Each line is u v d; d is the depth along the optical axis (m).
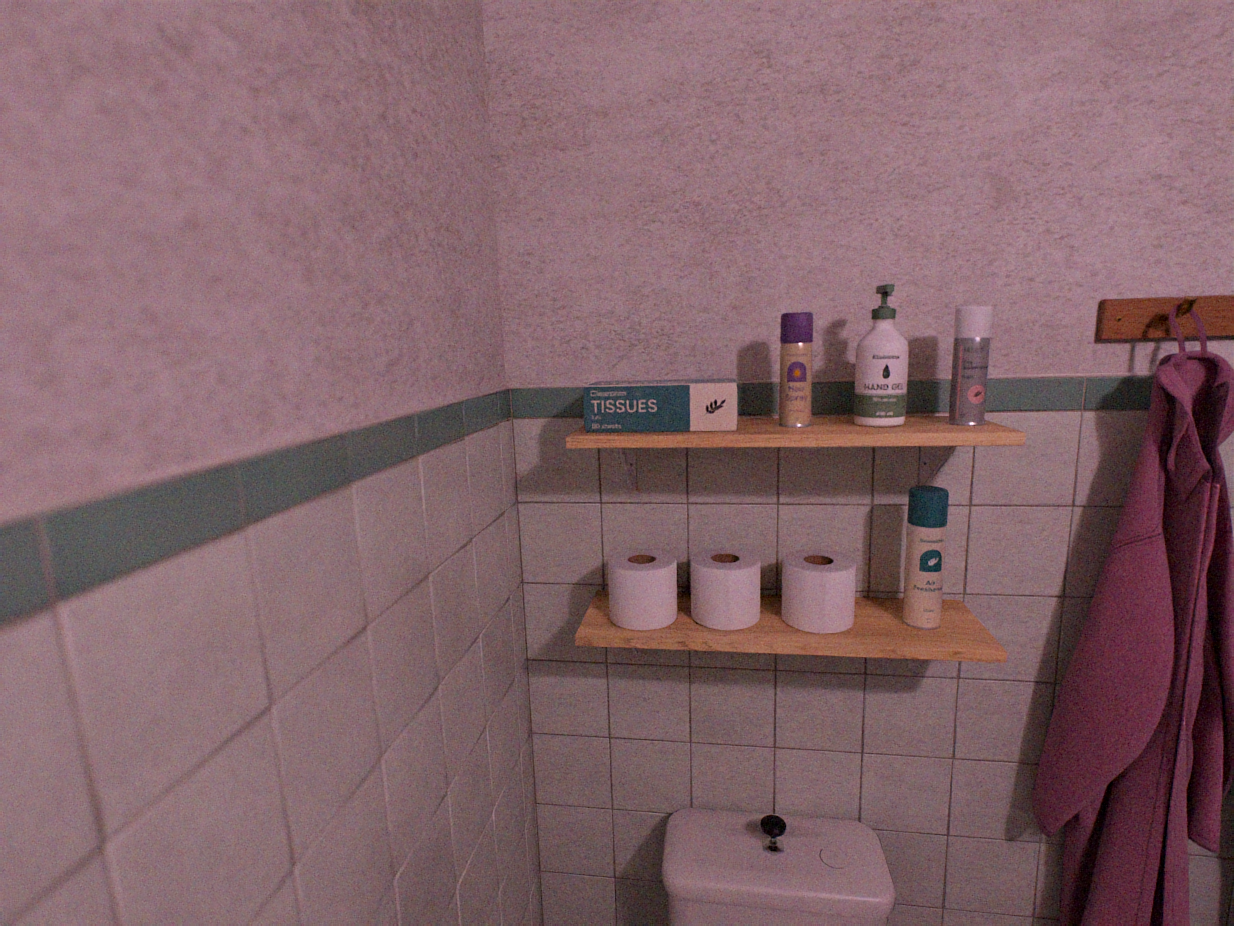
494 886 1.089
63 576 0.377
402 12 0.798
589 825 1.312
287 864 0.571
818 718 1.200
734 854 1.139
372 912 0.709
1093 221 0.996
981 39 0.973
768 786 1.240
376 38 0.737
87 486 0.400
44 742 0.367
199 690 0.475
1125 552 0.968
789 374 0.977
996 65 0.976
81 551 0.388
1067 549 1.083
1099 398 1.033
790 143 1.036
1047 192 0.998
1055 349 1.036
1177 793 0.970
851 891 1.060
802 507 1.132
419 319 0.839
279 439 0.573
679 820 1.223
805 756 1.218
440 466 0.882
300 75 0.604
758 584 1.044
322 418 0.635
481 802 1.030
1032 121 0.983
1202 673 0.990
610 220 1.096
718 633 1.022
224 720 0.499
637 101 1.056
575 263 1.118
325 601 0.625
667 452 1.148
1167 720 0.964
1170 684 0.958
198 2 0.487
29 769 0.359
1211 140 0.956
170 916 0.451
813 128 1.027
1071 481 1.062
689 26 1.025
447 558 0.908
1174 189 0.974
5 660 0.347
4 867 0.347
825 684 1.186
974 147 1.000
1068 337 1.030
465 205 0.992
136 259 0.434
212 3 0.500
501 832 1.123
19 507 0.362
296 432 0.596
